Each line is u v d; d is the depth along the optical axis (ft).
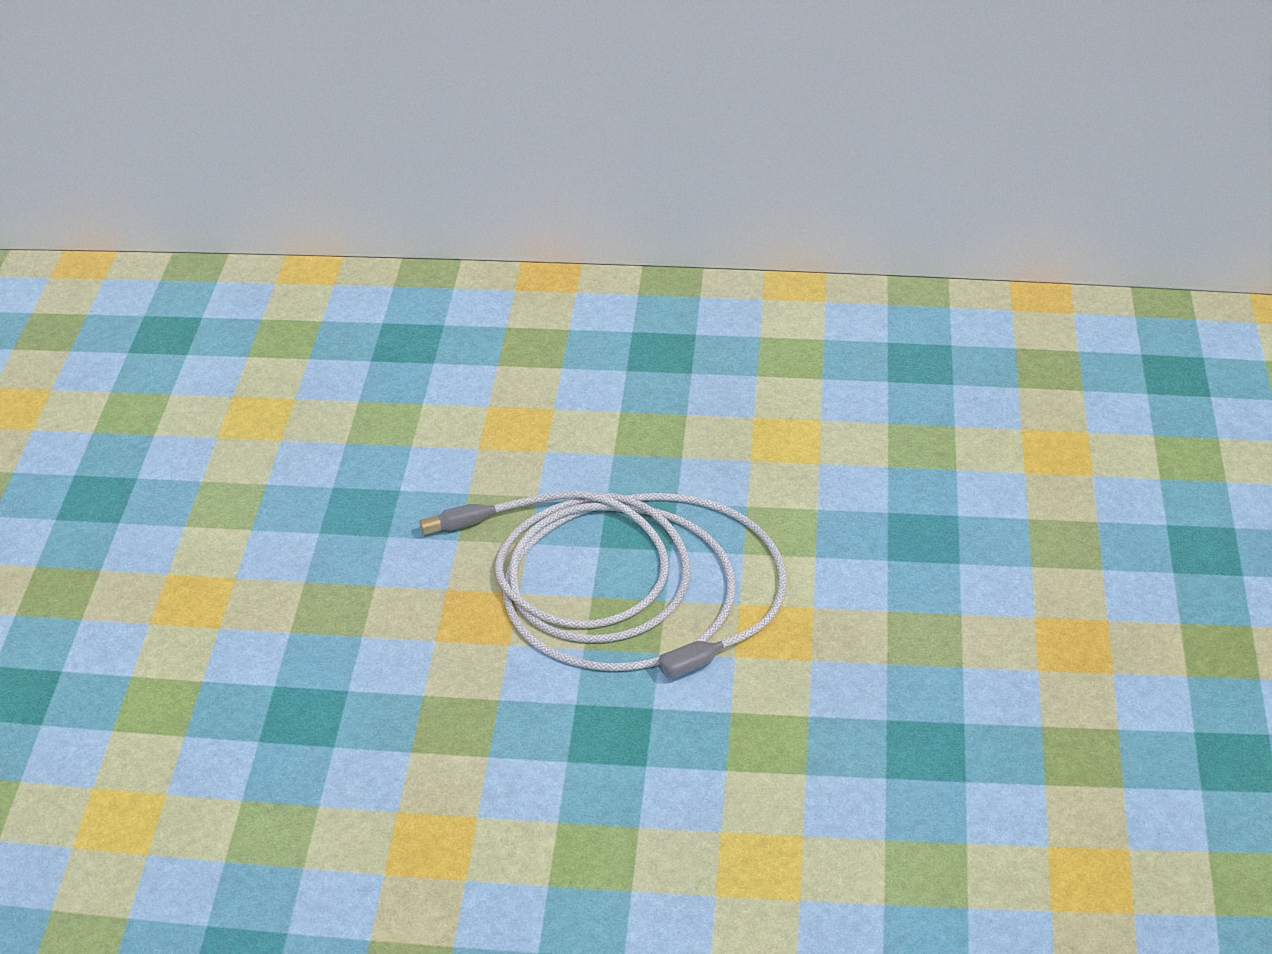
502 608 3.669
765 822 3.292
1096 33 3.975
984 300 4.320
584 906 3.174
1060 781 3.336
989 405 4.061
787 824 3.287
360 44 4.150
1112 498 3.848
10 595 3.717
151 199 4.437
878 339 4.227
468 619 3.651
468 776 3.378
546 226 4.394
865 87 4.108
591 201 4.343
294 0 4.096
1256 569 3.694
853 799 3.322
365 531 3.828
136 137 4.338
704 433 4.016
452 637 3.618
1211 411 4.034
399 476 3.942
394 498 3.895
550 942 3.123
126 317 4.349
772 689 3.509
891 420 4.033
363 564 3.762
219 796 3.352
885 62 4.067
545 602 3.678
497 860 3.246
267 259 4.493
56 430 4.071
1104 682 3.498
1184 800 3.295
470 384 4.146
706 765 3.385
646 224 4.367
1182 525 3.788
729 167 4.258
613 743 3.426
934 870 3.208
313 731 3.458
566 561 3.756
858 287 4.363
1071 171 4.182
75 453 4.016
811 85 4.117
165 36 4.173
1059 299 4.319
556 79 4.163
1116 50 3.994
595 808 3.322
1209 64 3.990
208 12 4.129
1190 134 4.096
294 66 4.195
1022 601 3.651
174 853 3.263
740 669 3.545
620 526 3.823
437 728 3.459
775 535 3.795
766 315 4.295
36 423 4.089
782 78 4.113
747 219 4.335
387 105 4.237
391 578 3.733
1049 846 3.235
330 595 3.703
